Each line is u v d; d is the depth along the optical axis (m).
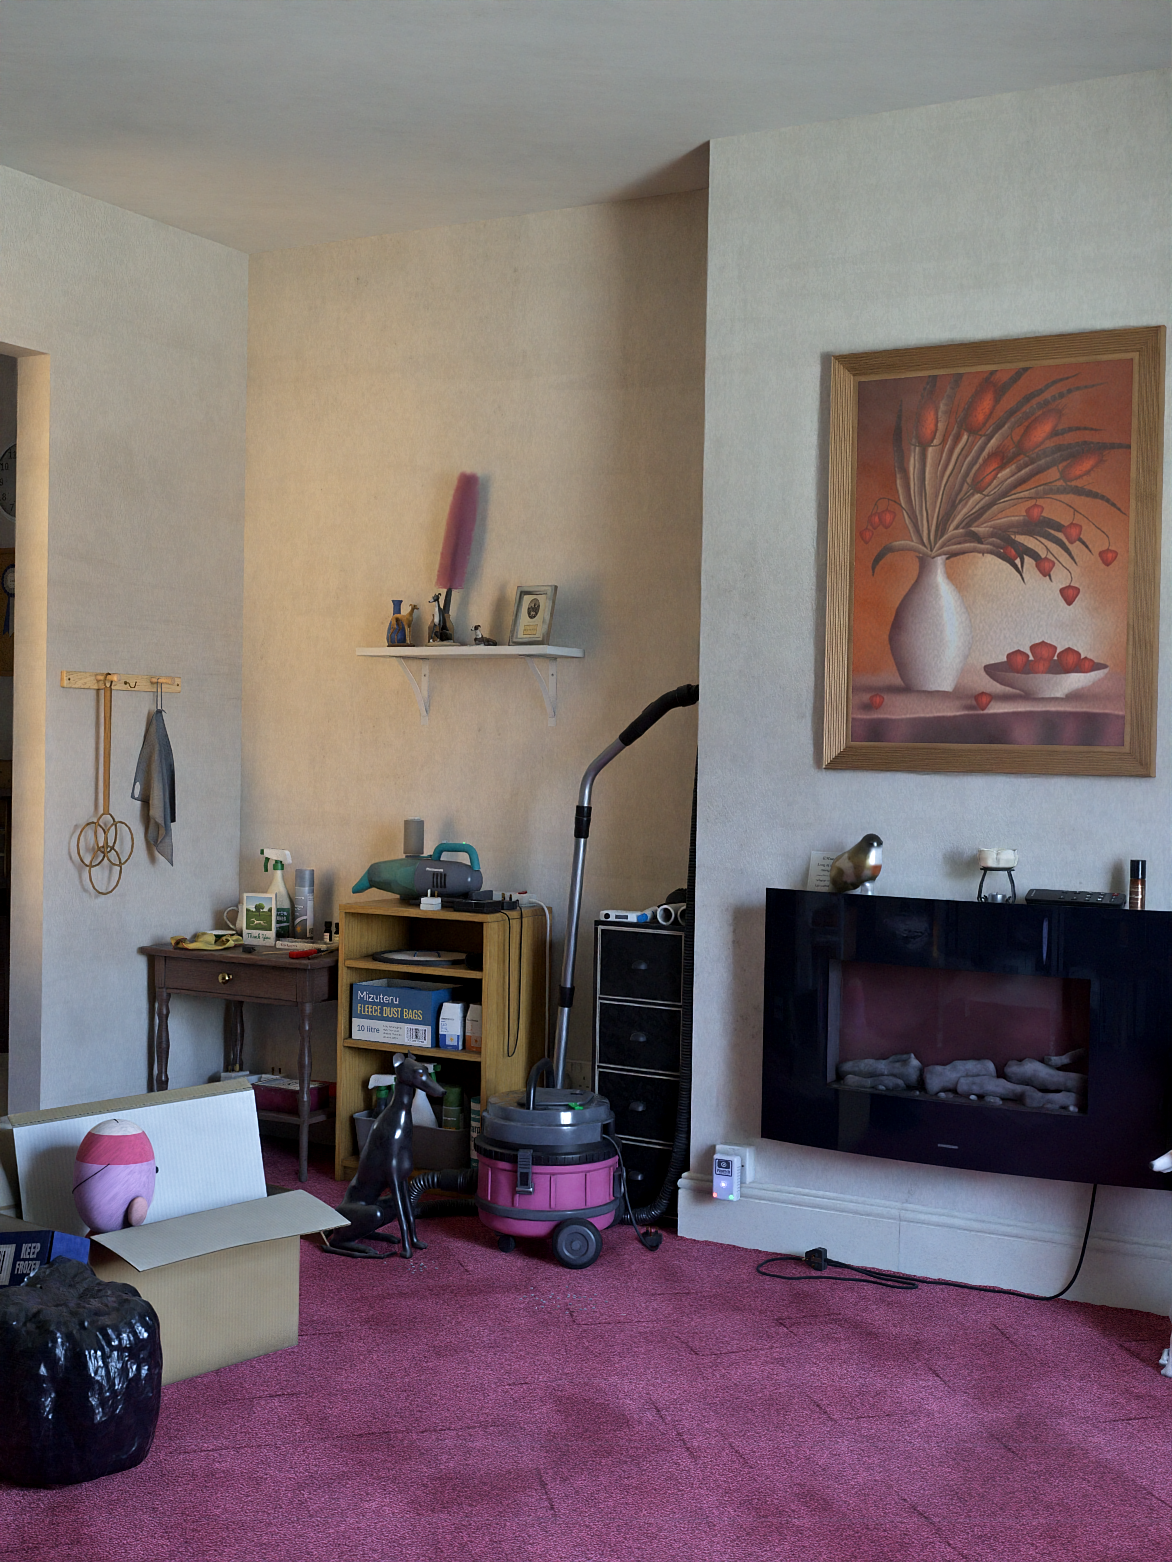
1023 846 4.170
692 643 4.964
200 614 5.544
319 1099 5.218
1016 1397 3.497
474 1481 3.053
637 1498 2.997
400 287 5.418
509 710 5.245
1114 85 4.062
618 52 3.978
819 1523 2.913
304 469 5.593
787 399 4.442
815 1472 3.118
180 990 5.300
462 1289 4.121
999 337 4.190
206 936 5.323
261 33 3.908
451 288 5.332
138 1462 3.047
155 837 5.327
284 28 3.878
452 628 5.276
